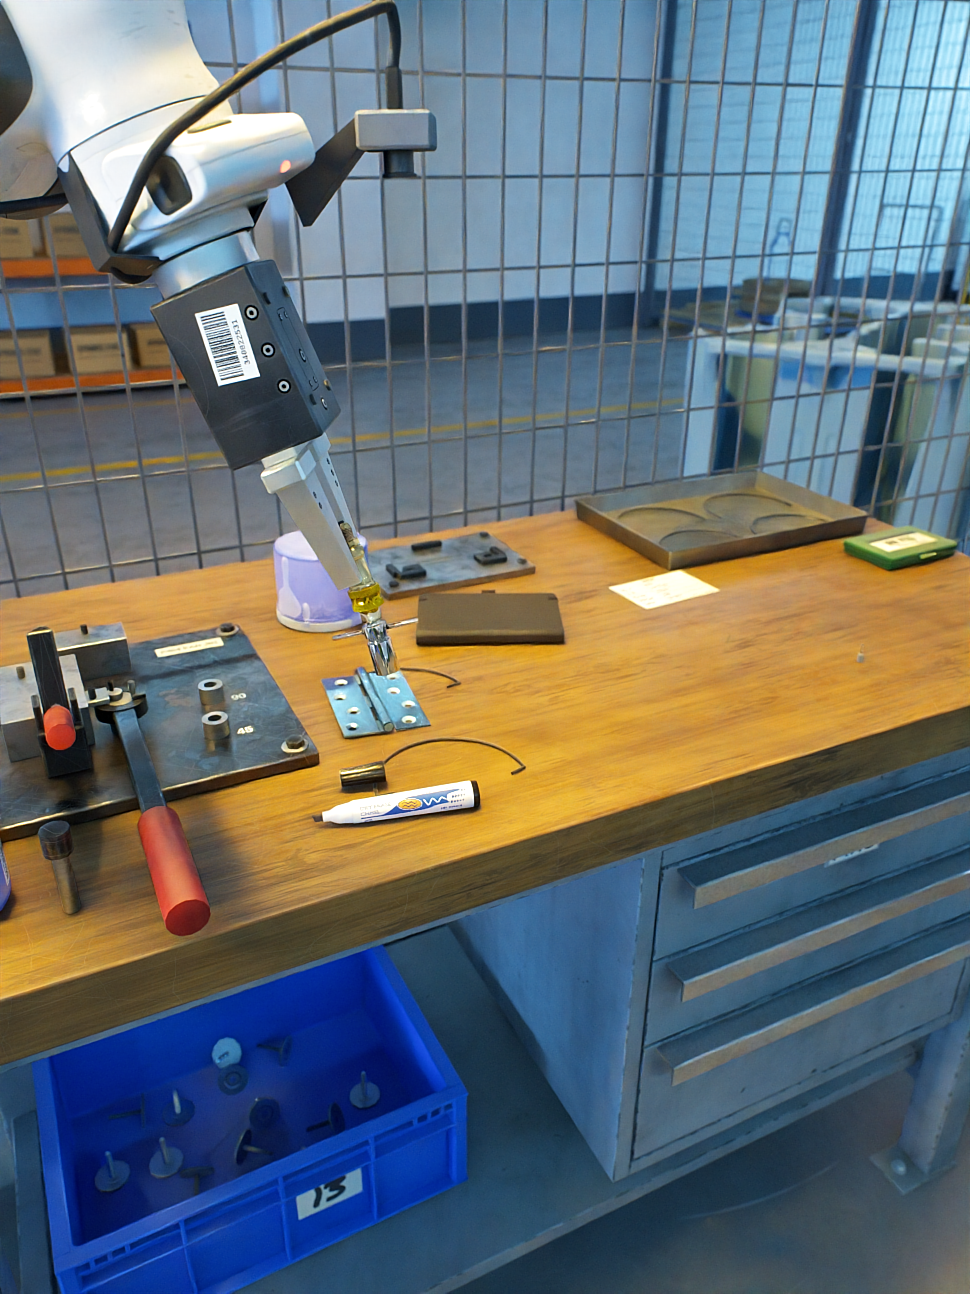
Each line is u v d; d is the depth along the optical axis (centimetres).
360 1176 104.4
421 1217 108.3
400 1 614.4
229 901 62.4
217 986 61.7
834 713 83.6
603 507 129.9
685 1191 130.2
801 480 253.6
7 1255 123.0
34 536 351.3
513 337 737.4
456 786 70.5
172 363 106.6
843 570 112.4
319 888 63.5
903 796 94.7
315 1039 128.0
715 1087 102.5
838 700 85.6
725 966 89.5
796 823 90.2
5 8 42.5
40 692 71.1
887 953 106.0
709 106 666.8
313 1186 99.7
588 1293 118.7
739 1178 131.9
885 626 99.0
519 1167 113.6
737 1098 105.3
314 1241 104.6
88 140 44.6
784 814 88.5
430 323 706.6
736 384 275.4
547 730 81.0
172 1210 93.4
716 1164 133.7
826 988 101.5
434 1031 130.9
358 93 586.3
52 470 424.2
